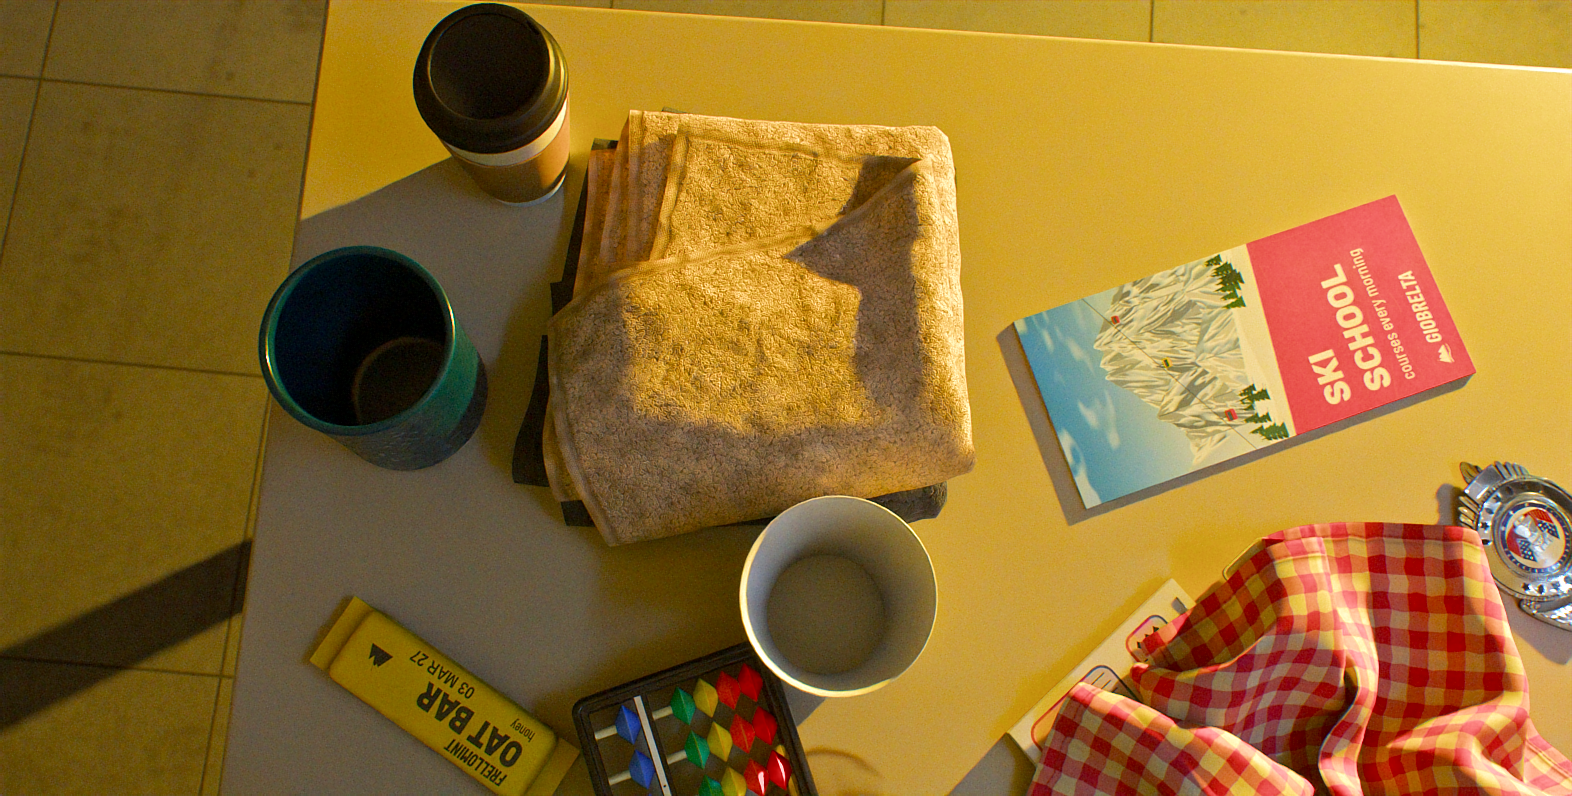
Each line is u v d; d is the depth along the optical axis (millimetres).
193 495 1383
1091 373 666
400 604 635
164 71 1481
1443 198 694
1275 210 690
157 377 1408
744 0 1520
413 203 677
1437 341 675
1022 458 659
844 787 623
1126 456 658
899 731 629
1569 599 652
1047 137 695
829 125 663
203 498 1382
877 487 600
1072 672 628
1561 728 638
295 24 1498
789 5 1520
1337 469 662
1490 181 697
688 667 606
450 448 624
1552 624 646
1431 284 682
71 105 1469
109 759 1325
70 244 1436
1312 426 664
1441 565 638
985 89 700
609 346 602
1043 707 623
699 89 695
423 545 641
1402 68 709
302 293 568
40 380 1404
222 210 1449
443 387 556
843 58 701
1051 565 648
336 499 644
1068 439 659
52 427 1393
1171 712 604
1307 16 1537
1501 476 658
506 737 607
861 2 1524
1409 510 659
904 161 640
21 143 1458
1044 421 663
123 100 1472
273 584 635
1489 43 1536
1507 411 671
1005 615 642
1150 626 632
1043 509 654
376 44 695
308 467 647
